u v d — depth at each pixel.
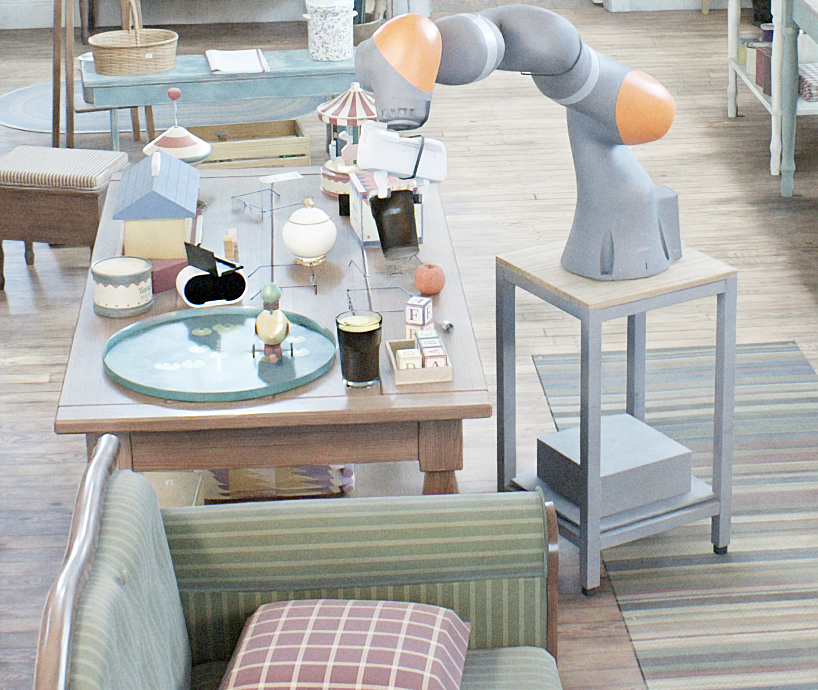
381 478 4.893
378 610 3.520
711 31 9.905
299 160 7.573
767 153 8.045
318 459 3.954
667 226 4.839
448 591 3.689
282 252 4.711
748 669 4.430
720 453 4.877
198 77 7.407
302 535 3.636
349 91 5.093
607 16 10.201
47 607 2.803
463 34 4.196
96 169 6.552
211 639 3.662
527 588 3.704
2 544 4.981
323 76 7.505
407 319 4.178
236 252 4.709
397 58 4.037
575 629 4.612
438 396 3.943
